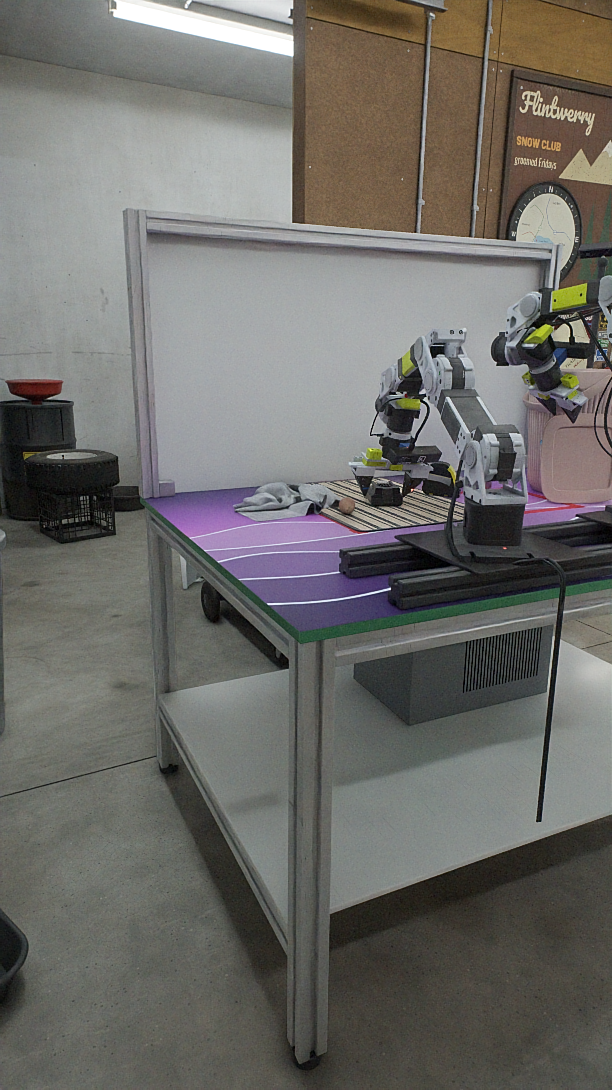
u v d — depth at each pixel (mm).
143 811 1754
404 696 1696
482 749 1601
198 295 1692
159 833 1677
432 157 3081
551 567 1111
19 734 2093
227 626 2894
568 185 3436
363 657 996
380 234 1808
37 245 4635
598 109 3409
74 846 1634
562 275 3530
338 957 1348
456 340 1307
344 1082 1130
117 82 4631
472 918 1443
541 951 1370
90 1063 1157
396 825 1346
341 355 1887
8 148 4444
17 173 4495
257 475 1868
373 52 2854
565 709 1782
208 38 4029
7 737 2078
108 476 4080
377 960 1343
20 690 2355
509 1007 1257
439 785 1469
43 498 4547
